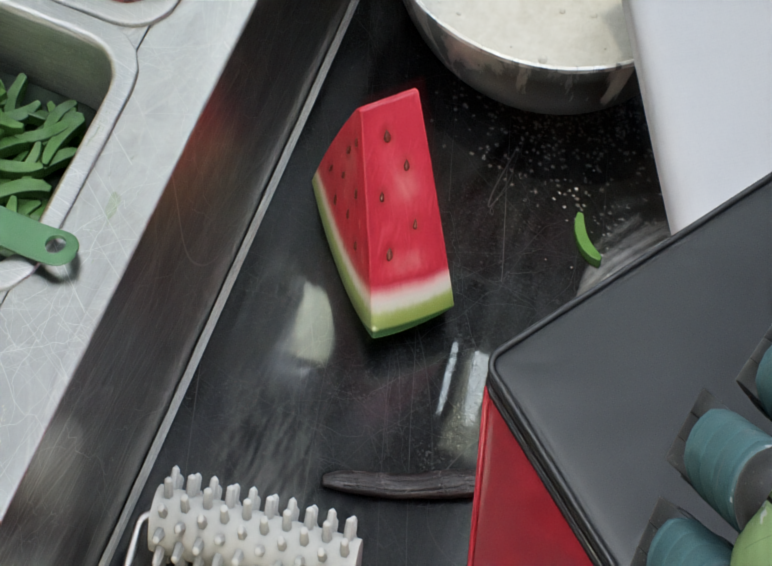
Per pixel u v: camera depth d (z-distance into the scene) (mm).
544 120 1043
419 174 902
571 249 989
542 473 596
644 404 600
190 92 868
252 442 911
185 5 901
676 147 902
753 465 321
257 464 904
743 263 635
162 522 841
